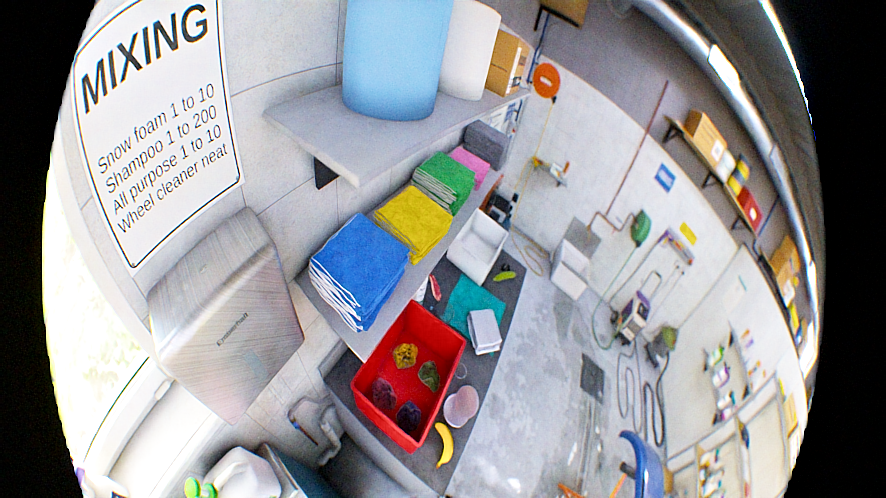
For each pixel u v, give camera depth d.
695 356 1.850
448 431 0.867
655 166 1.981
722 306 1.551
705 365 1.563
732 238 1.434
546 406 1.982
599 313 2.927
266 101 0.310
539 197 3.146
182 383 0.207
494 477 1.547
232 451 0.428
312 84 0.381
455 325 1.214
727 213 1.419
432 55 0.323
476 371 1.090
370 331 0.541
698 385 1.622
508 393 2.002
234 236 0.311
